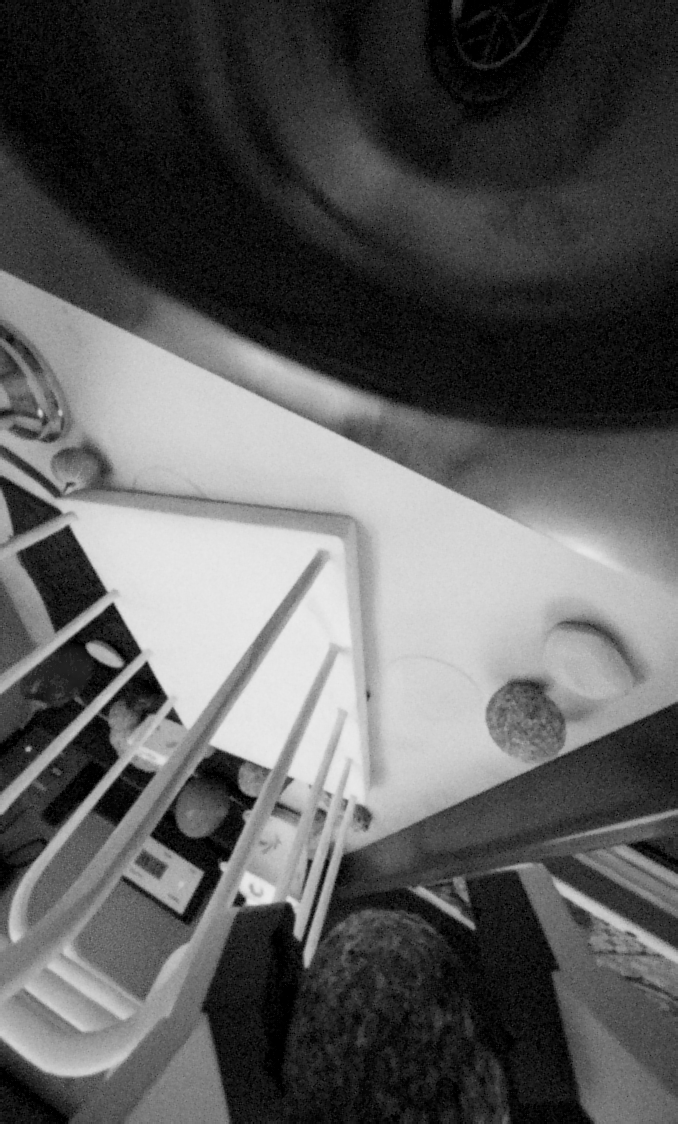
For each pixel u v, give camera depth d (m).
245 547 0.161
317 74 0.187
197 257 0.155
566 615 0.140
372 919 0.060
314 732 0.236
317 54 0.183
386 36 0.172
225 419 0.150
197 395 0.149
